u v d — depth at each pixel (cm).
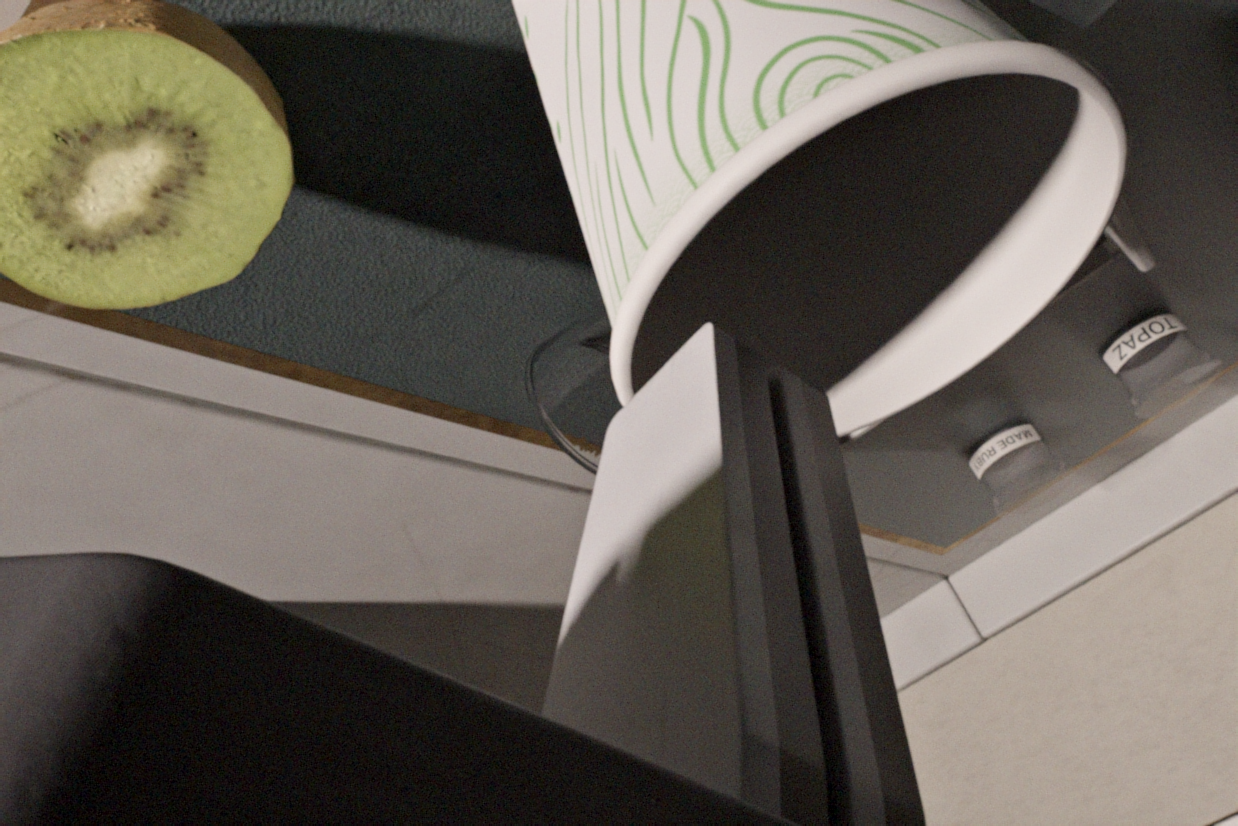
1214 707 55.9
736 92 12.2
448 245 25.9
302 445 30.4
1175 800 56.0
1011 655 63.4
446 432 32.5
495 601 44.0
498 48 21.8
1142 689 58.4
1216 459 57.2
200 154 17.0
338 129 22.0
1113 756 58.5
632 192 13.1
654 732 7.4
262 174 17.6
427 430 32.1
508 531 39.4
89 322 23.7
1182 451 58.4
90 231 17.5
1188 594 58.0
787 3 12.6
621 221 13.3
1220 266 43.4
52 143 16.2
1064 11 27.1
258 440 29.5
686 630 7.8
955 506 55.5
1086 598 61.4
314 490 32.5
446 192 24.5
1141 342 44.2
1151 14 28.6
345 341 27.4
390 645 43.6
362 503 34.1
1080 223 15.4
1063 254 15.9
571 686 9.1
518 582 43.3
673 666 7.7
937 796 64.3
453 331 28.6
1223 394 56.7
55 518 28.9
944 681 65.7
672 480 9.3
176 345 25.3
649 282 12.3
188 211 17.7
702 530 8.3
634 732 7.7
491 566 41.2
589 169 14.5
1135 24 28.7
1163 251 40.4
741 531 8.1
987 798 62.4
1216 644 56.5
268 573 35.4
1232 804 54.3
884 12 12.2
